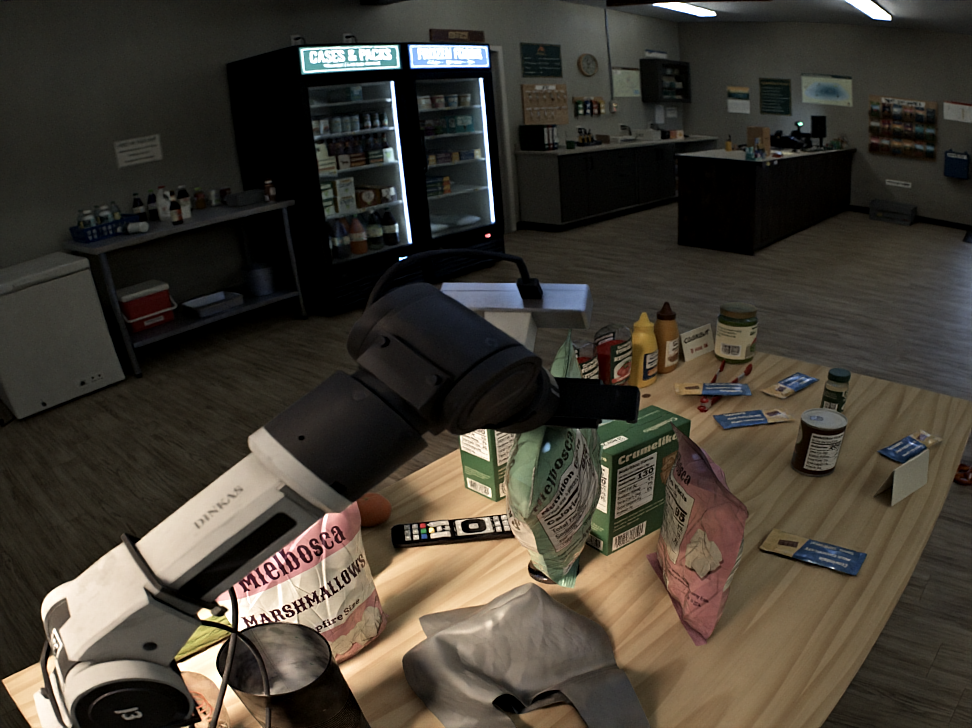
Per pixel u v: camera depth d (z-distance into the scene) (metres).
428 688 0.667
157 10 3.225
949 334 3.478
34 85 2.911
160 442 2.787
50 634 0.288
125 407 3.144
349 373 3.381
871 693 1.336
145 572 0.272
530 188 6.096
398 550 0.956
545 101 6.025
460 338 0.305
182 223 3.418
